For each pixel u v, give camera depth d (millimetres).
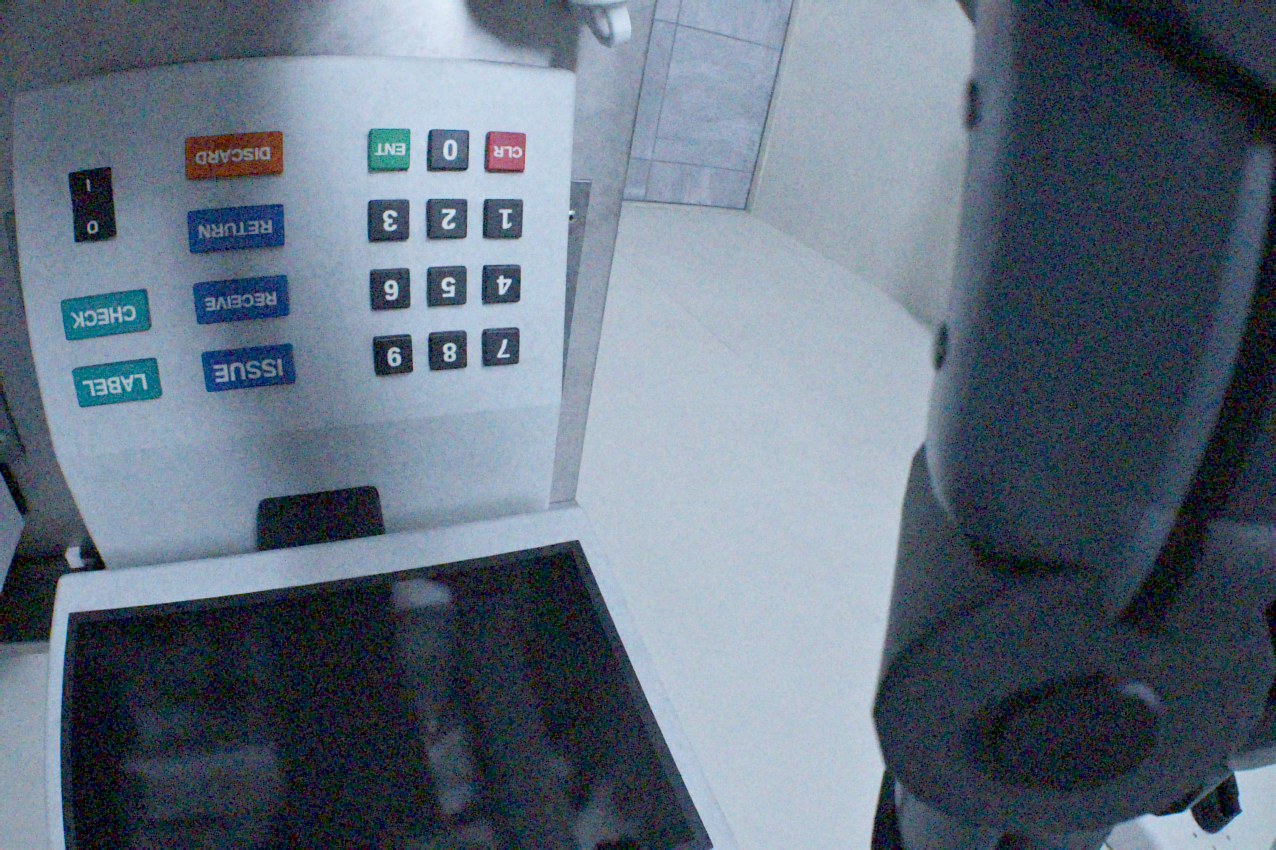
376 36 218
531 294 275
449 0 222
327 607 215
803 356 762
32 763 194
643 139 1228
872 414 663
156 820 138
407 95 219
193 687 175
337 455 265
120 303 191
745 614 393
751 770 297
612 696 219
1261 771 244
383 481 284
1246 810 220
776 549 452
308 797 163
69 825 122
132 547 239
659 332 745
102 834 126
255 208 205
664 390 627
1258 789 232
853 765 304
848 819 276
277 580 219
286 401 242
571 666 224
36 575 267
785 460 556
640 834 182
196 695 174
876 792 290
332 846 154
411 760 183
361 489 276
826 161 1174
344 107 210
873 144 1053
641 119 1199
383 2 211
